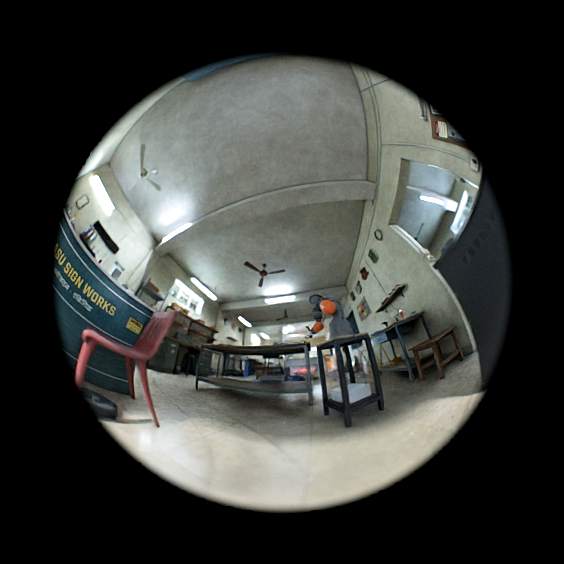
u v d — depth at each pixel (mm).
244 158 1396
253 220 2347
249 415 735
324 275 3833
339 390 720
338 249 3009
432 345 545
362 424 388
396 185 1029
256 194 1929
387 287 1893
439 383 298
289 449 289
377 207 1653
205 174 1486
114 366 257
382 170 1132
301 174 1668
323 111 740
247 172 1596
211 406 780
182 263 3105
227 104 560
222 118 759
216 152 1224
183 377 1774
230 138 1081
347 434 337
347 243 2851
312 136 1130
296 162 1503
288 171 1628
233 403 1005
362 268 2816
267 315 6199
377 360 2227
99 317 261
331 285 4290
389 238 1597
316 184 1667
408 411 277
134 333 545
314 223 2446
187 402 689
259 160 1452
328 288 4370
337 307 1165
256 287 4214
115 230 1084
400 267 1472
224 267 3376
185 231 2003
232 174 1586
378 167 1175
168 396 636
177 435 198
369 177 1507
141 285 1847
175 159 1084
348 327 969
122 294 503
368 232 2179
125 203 1170
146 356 378
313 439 363
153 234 2165
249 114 791
